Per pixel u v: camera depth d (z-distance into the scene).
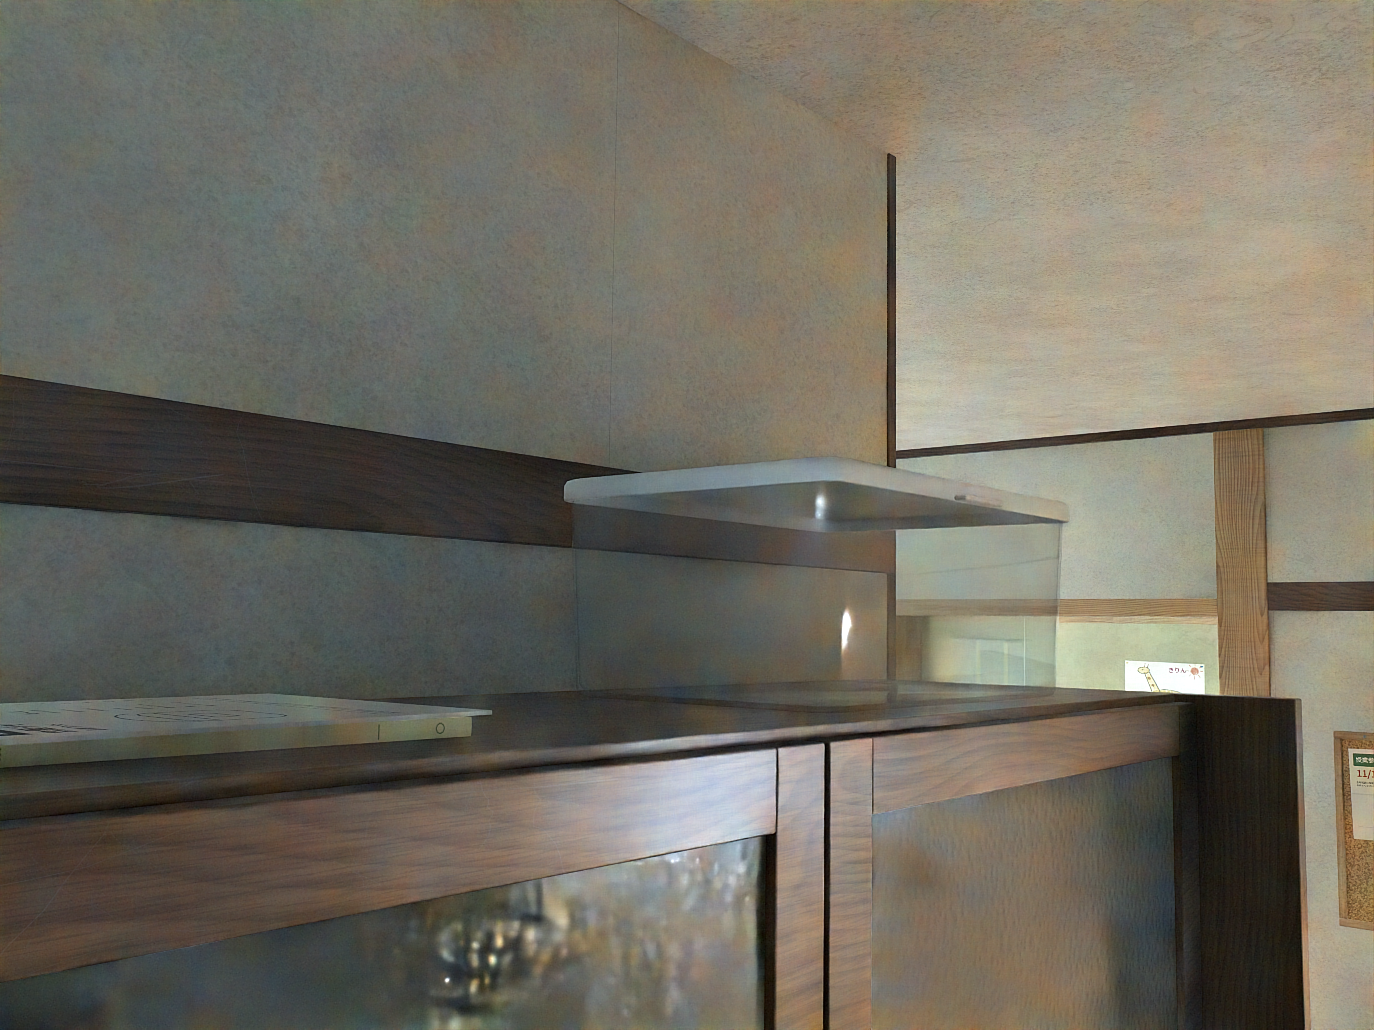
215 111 0.807
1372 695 2.977
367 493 0.867
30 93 0.719
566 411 1.035
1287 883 1.049
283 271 0.839
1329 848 3.010
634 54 1.120
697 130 1.184
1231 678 3.176
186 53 0.794
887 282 1.435
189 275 0.788
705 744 0.621
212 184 0.803
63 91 0.734
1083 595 3.454
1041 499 1.001
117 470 0.735
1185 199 1.587
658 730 0.640
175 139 0.785
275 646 0.821
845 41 1.175
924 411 3.158
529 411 1.003
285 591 0.829
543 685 1.001
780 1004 0.626
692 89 1.181
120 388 0.751
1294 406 3.008
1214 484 3.242
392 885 0.454
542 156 1.027
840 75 1.247
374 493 0.872
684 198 1.164
